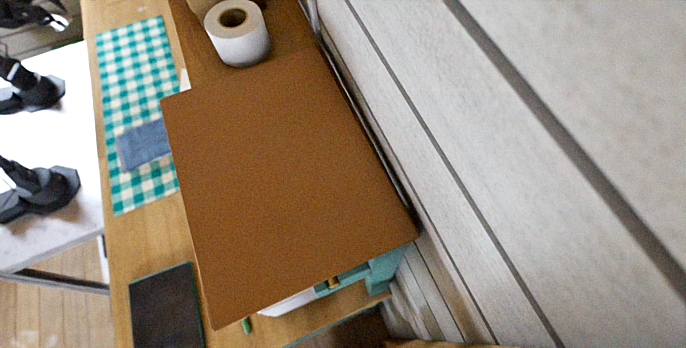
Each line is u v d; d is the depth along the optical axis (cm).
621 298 15.7
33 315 182.6
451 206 31.0
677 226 12.0
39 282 136.2
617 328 16.7
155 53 140.4
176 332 93.4
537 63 15.2
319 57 53.4
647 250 13.6
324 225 41.6
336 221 41.8
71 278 149.9
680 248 12.2
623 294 15.5
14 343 176.9
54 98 149.5
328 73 52.0
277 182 44.3
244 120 48.7
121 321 96.3
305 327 94.3
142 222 108.9
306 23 58.5
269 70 52.6
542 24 14.1
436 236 38.6
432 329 61.5
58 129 143.3
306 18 59.0
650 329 14.8
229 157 46.1
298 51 54.1
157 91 131.7
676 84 10.3
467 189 26.6
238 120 48.7
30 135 142.4
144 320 95.1
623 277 15.1
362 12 34.0
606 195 14.5
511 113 18.2
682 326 13.2
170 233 107.1
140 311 96.1
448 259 37.6
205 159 46.1
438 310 51.4
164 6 153.1
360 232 41.1
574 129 14.6
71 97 150.6
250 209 42.8
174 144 47.2
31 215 126.8
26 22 92.1
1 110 147.4
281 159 45.7
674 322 13.5
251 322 95.2
